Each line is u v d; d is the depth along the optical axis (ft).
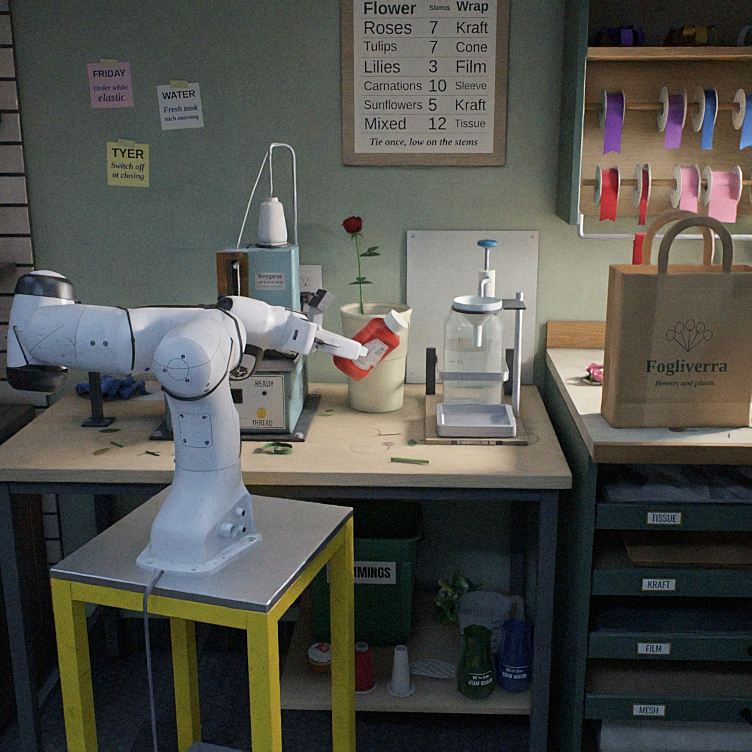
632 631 6.420
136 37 7.636
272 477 6.265
